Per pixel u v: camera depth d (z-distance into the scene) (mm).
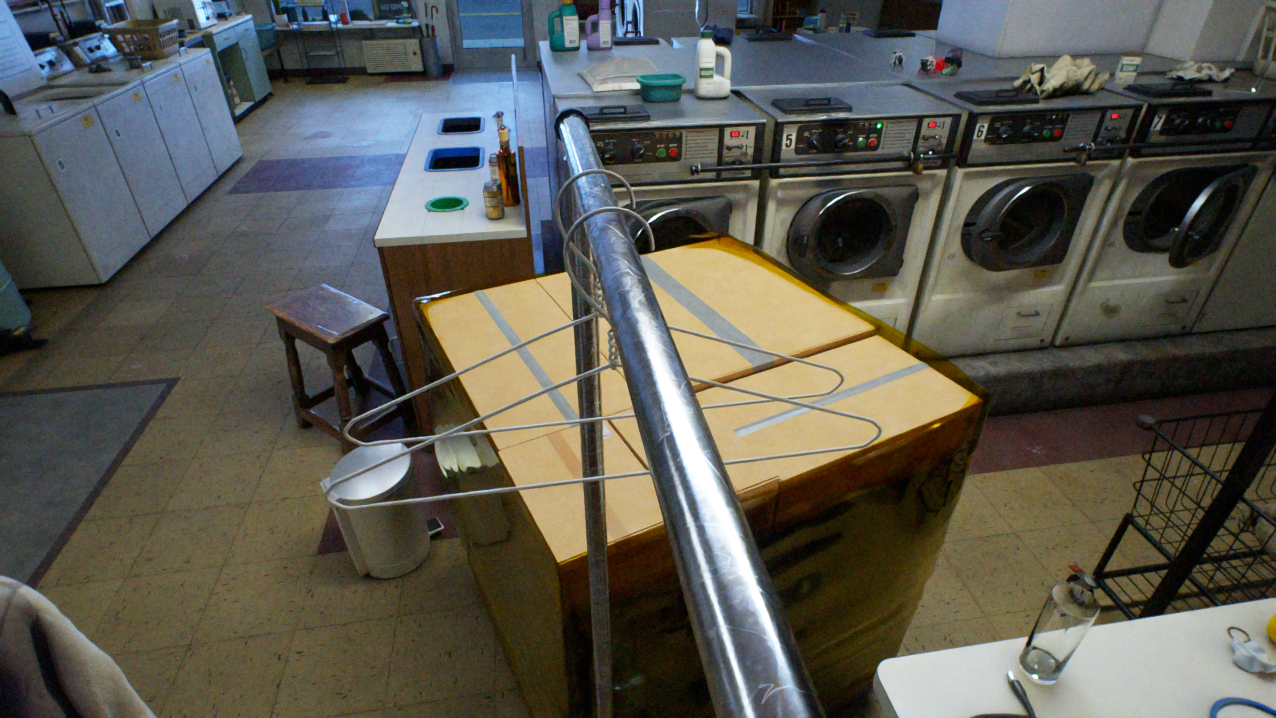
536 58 9776
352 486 2080
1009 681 1045
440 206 2593
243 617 2150
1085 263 2801
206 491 2621
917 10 9205
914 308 2826
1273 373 3138
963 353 2934
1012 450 2809
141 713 515
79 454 2803
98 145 4090
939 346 2891
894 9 9753
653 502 1107
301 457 2784
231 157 5936
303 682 1968
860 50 3276
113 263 4128
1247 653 1079
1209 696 1024
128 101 4448
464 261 2370
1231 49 2987
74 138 3876
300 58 8731
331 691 1945
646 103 2432
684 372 267
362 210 5107
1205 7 2889
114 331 3631
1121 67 2663
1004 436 2884
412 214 2459
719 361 1464
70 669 455
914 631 2102
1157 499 2572
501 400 1355
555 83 2655
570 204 582
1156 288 2910
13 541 2414
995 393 2919
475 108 7782
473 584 2254
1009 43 3065
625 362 280
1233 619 1135
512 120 3576
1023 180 2529
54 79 4627
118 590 2237
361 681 1970
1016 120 2387
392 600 2202
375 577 2279
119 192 4256
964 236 2624
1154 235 3015
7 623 426
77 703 466
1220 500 1594
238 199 5311
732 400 1372
